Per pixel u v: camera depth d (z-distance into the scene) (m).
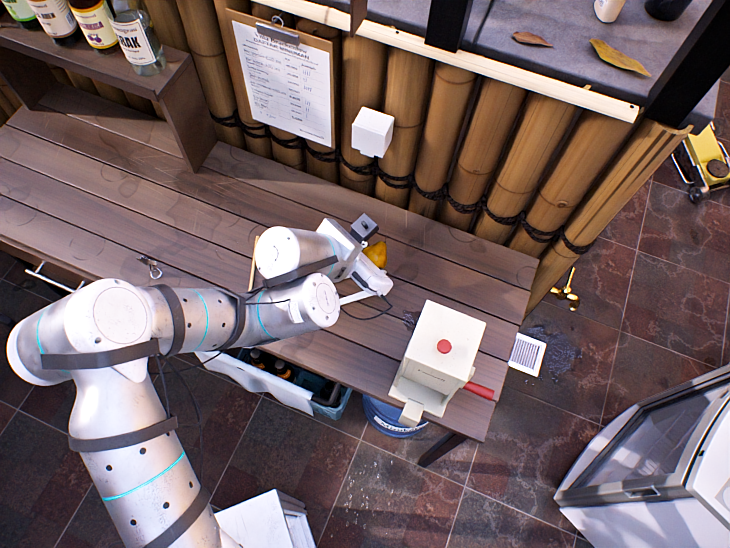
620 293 2.216
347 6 0.989
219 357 1.240
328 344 1.208
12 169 1.399
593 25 0.973
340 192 1.392
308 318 0.918
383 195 1.395
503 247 1.331
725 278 2.259
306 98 1.153
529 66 0.941
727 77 2.785
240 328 0.890
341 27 0.965
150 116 1.489
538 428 1.964
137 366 0.635
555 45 0.947
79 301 0.605
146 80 1.150
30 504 1.809
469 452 1.921
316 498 1.841
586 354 2.095
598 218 1.134
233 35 1.079
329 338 1.215
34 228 1.322
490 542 1.793
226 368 1.329
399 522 1.814
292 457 1.898
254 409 1.969
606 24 0.975
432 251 1.321
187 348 0.825
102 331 0.608
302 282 0.931
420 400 1.146
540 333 2.129
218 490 1.844
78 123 1.471
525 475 1.890
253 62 1.123
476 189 1.227
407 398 1.147
